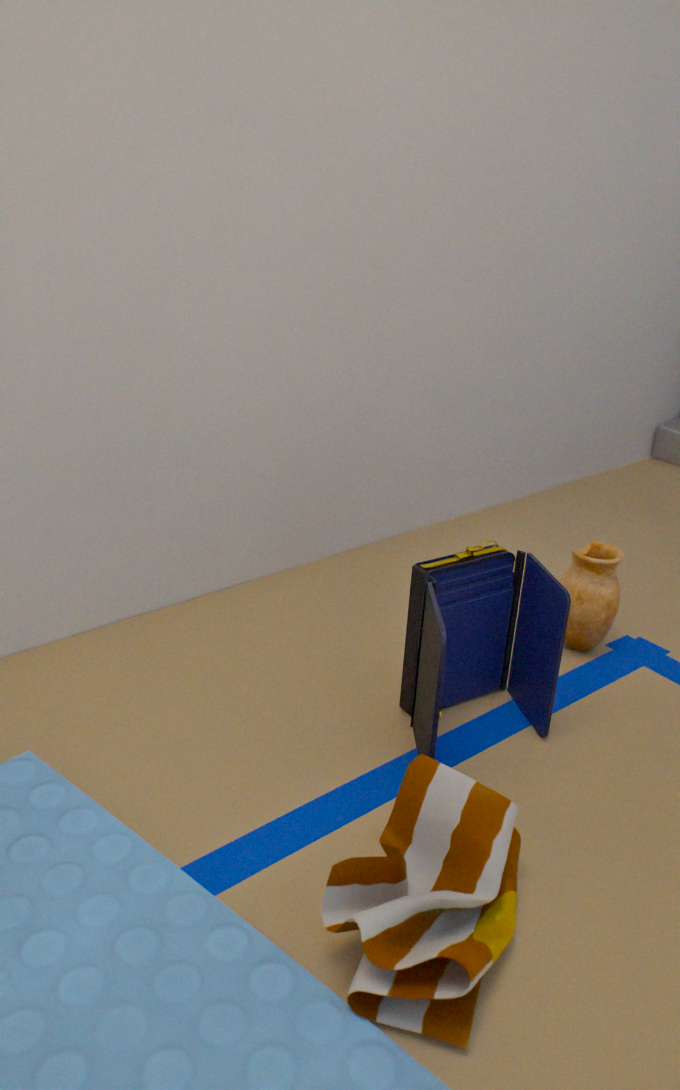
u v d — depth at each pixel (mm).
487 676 615
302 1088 374
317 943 438
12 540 611
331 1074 379
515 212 791
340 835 501
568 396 926
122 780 532
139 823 502
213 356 656
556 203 818
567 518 893
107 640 662
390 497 819
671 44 837
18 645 641
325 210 672
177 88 575
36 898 451
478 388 840
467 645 593
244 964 422
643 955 443
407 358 772
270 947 431
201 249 622
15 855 474
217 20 577
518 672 610
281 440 720
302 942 438
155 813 509
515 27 722
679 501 944
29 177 540
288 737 573
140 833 496
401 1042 397
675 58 846
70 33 529
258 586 743
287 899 460
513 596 601
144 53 556
